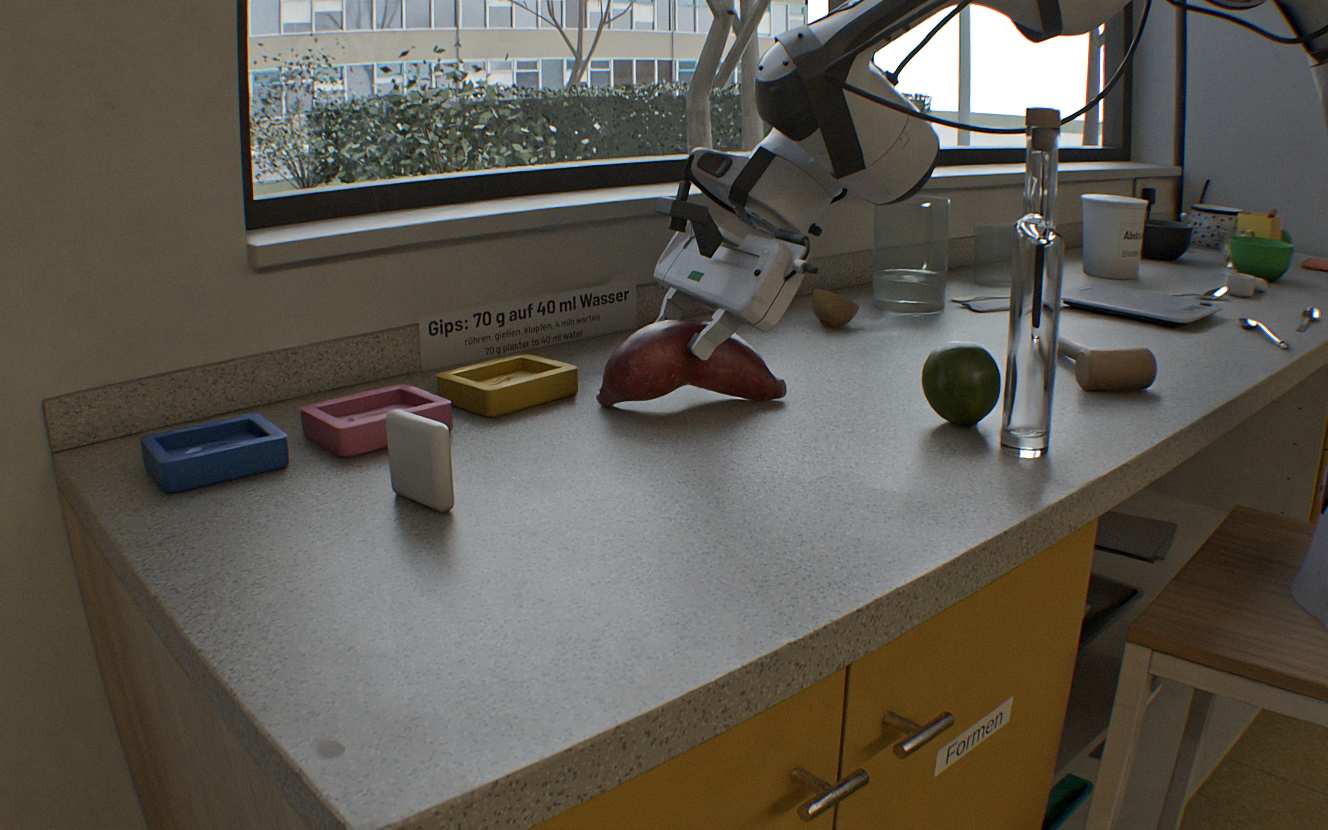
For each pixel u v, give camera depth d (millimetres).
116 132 874
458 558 683
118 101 867
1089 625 1376
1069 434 915
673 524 737
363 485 810
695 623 599
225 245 977
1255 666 797
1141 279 1718
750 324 926
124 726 919
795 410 991
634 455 875
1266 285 1626
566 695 525
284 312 1037
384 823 420
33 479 887
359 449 873
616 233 1304
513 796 461
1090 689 1225
